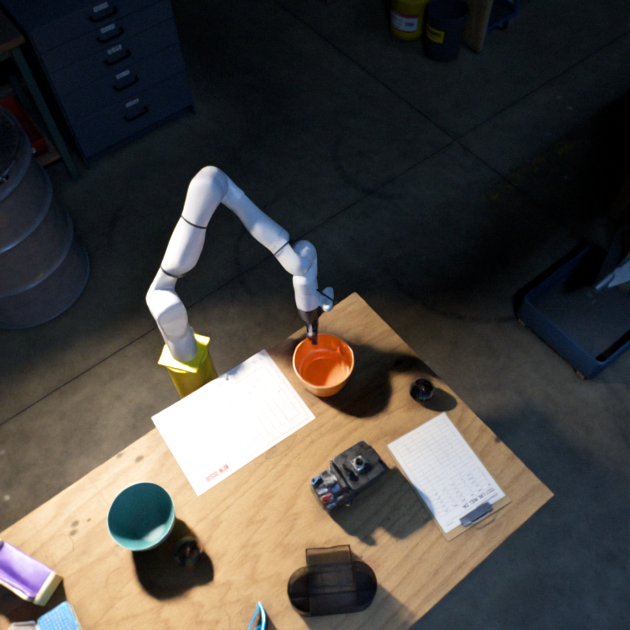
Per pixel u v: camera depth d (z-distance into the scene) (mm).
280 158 3687
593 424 2790
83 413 2884
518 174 3571
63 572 1765
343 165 3645
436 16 4058
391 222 3416
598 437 2758
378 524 1809
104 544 1801
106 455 2777
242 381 2055
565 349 2876
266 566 1758
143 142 3788
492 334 3040
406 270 3249
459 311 3112
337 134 3778
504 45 4167
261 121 3854
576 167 3587
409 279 3219
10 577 1683
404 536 1790
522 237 3338
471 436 1938
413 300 3153
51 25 2975
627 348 2893
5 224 2615
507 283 3190
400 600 1704
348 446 1932
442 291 3176
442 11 4039
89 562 1777
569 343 2829
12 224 2642
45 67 3094
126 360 3021
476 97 3913
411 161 3646
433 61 4103
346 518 1820
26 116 3474
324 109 3894
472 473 1874
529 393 2875
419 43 4202
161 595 1727
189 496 1866
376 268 3260
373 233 3380
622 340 2951
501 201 3471
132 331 3104
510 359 2967
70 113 3346
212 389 2043
